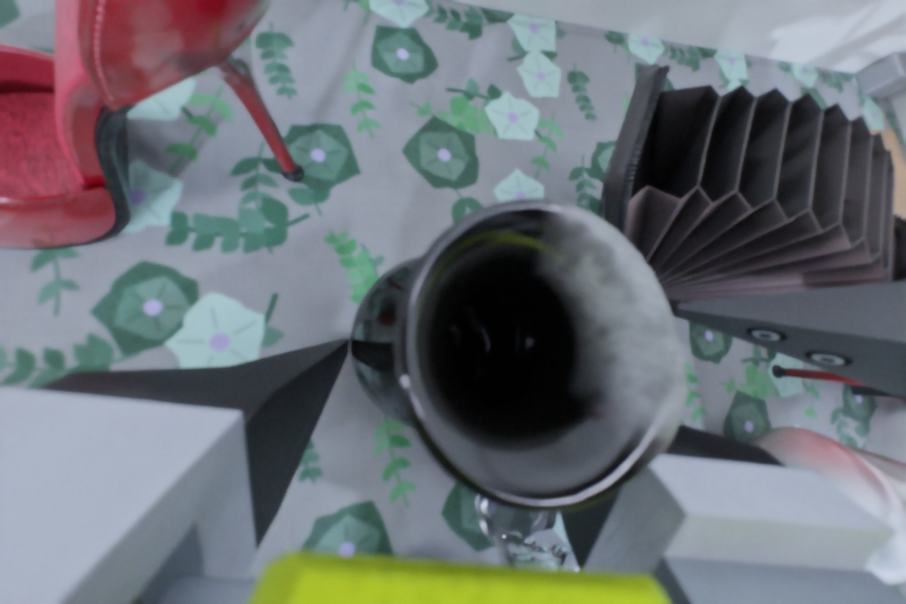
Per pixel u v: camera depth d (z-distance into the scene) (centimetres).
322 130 16.7
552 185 20.1
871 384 7.9
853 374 7.9
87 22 5.8
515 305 7.2
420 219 17.4
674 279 15.8
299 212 15.8
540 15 21.8
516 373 7.0
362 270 16.2
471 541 15.6
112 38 6.1
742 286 14.0
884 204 11.6
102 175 11.0
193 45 6.6
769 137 11.6
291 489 13.9
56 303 12.8
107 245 13.5
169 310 13.7
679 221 12.6
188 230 14.4
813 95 29.5
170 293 13.9
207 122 15.3
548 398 5.3
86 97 8.0
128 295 13.4
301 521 13.8
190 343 13.8
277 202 15.6
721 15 23.5
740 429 21.1
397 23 18.9
